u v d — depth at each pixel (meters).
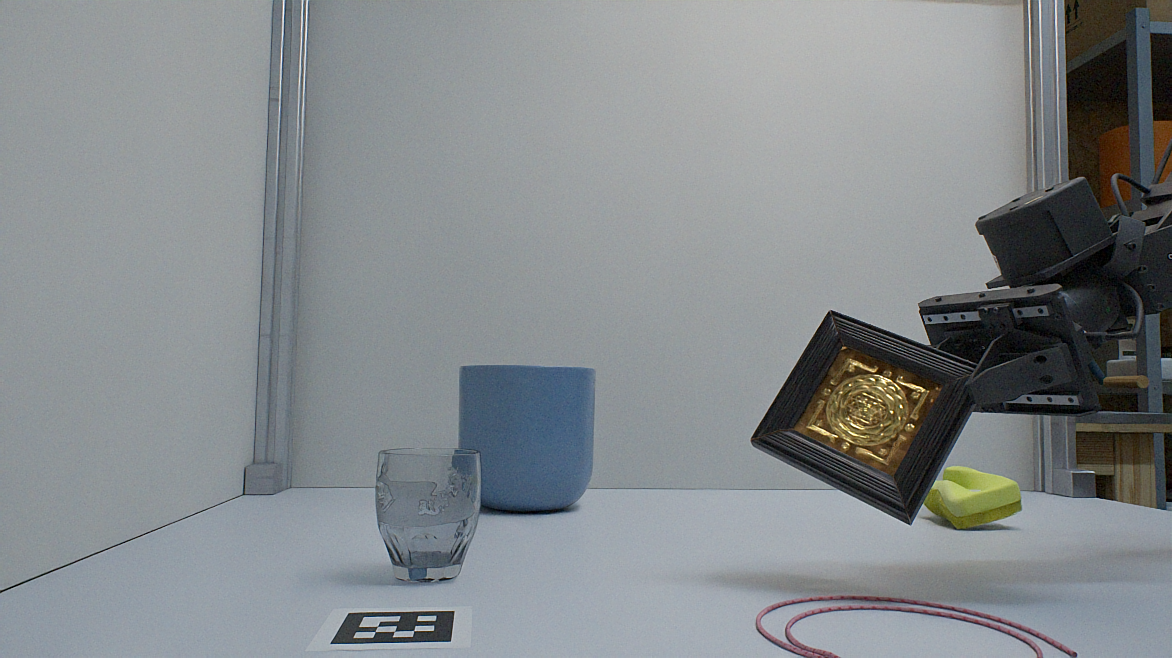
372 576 0.604
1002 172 1.260
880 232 1.235
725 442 1.190
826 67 1.245
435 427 1.153
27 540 0.575
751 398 1.199
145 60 0.744
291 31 1.133
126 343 0.718
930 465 0.546
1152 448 1.738
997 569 0.662
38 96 0.577
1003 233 0.615
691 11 1.231
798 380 0.608
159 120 0.776
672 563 0.665
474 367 0.924
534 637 0.460
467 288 1.171
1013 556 0.717
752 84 1.232
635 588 0.578
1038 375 0.544
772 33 1.240
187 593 0.547
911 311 1.231
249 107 1.042
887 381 0.590
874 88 1.250
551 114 1.200
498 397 0.904
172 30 0.801
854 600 0.554
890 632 0.481
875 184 1.239
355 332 1.152
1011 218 0.605
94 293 0.660
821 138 1.236
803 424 0.597
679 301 1.199
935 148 1.252
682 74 1.223
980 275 1.245
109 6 0.676
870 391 0.590
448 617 0.497
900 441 0.566
